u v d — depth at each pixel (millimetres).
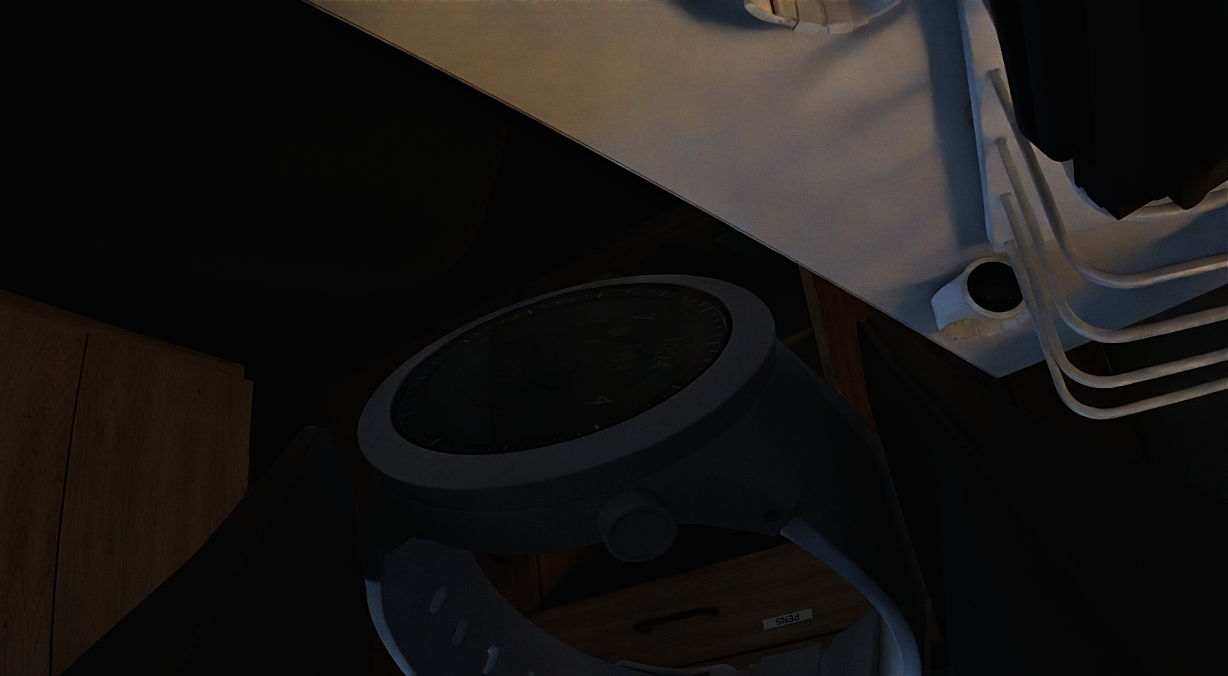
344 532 113
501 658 141
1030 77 132
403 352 2014
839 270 620
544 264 1906
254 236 396
